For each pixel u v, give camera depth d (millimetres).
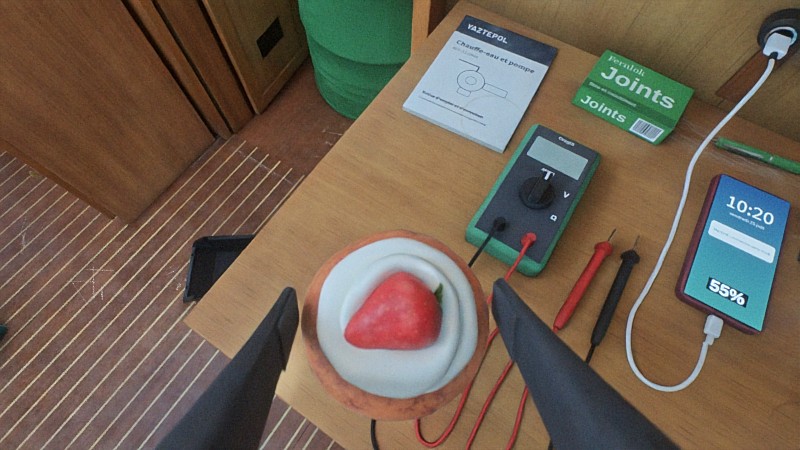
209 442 85
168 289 1287
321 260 376
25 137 971
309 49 1502
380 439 315
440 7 533
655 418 321
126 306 1266
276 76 1557
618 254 378
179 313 1256
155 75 1177
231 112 1453
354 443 314
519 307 134
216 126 1448
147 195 1379
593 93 424
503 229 355
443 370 137
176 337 1226
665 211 396
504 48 476
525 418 321
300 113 1574
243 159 1488
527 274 360
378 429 318
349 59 1275
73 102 1023
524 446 313
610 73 432
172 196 1426
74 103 1027
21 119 945
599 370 336
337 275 148
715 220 381
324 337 141
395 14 1114
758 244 371
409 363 135
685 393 328
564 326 351
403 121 442
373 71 1304
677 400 326
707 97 446
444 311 144
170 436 86
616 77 430
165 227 1376
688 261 366
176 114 1310
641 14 419
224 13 1187
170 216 1394
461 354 144
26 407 1148
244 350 115
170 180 1433
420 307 131
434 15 530
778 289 363
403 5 1093
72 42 953
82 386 1170
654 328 350
